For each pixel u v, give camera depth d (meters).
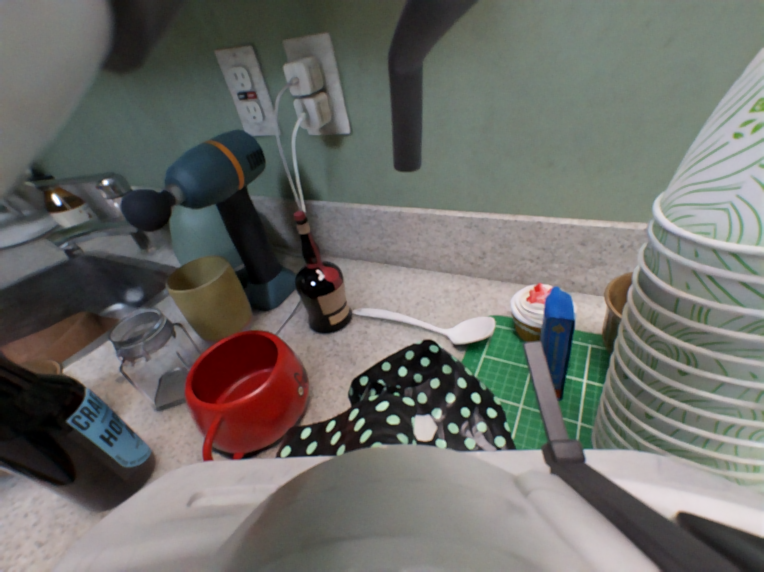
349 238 0.627
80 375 0.548
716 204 0.182
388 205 0.568
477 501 0.053
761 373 0.213
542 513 0.056
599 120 0.387
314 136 0.554
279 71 0.517
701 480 0.125
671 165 0.386
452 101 0.439
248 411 0.365
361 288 0.587
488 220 0.492
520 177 0.455
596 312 0.468
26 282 0.799
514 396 0.396
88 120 0.782
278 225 0.690
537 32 0.369
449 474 0.062
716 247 0.185
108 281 0.879
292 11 0.462
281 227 0.690
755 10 0.326
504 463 0.150
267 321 0.565
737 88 0.178
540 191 0.455
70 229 0.691
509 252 0.507
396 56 0.069
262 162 0.510
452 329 0.478
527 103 0.406
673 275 0.209
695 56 0.343
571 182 0.433
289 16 0.467
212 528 0.110
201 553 0.106
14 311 0.794
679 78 0.351
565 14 0.355
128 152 0.789
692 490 0.105
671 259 0.204
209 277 0.560
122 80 0.669
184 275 0.537
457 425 0.366
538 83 0.391
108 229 0.729
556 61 0.375
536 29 0.368
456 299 0.529
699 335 0.214
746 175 0.173
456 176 0.491
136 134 0.741
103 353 0.576
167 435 0.440
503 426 0.369
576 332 0.446
